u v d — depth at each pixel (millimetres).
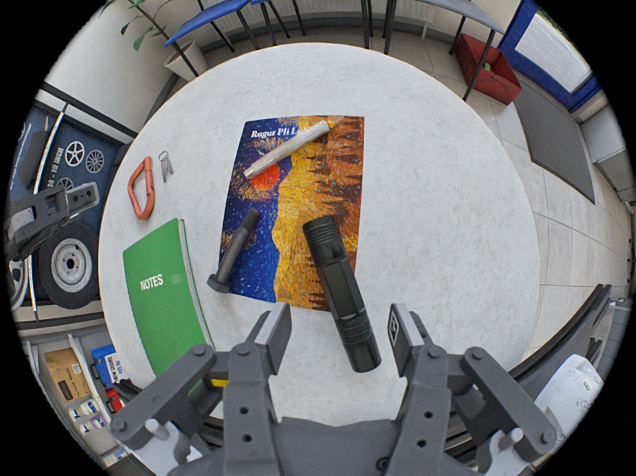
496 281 134
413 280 148
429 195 151
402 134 158
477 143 146
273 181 171
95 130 483
